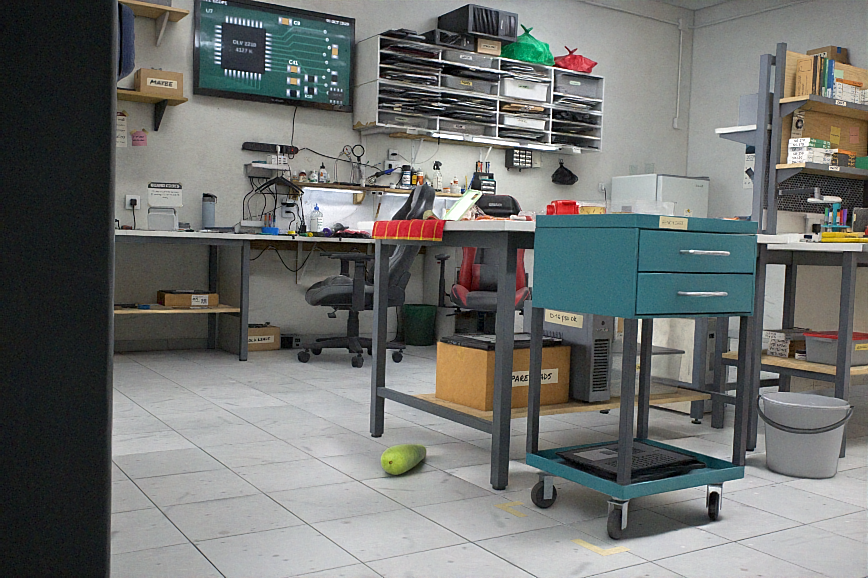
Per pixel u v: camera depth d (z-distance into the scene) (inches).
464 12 237.87
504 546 81.62
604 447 96.59
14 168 8.26
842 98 146.66
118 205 206.56
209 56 214.16
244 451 114.73
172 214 189.06
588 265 86.43
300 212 231.84
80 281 8.64
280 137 227.48
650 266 82.26
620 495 82.70
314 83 228.51
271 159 221.24
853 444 131.95
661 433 135.23
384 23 241.84
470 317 263.14
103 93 8.64
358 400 154.74
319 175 232.20
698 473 88.13
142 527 83.48
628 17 291.53
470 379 113.00
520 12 267.03
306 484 100.17
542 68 258.34
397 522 87.57
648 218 81.80
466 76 240.55
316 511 90.26
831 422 109.58
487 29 239.31
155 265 212.19
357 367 194.83
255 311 226.92
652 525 89.39
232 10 216.29
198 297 205.39
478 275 230.80
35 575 8.60
